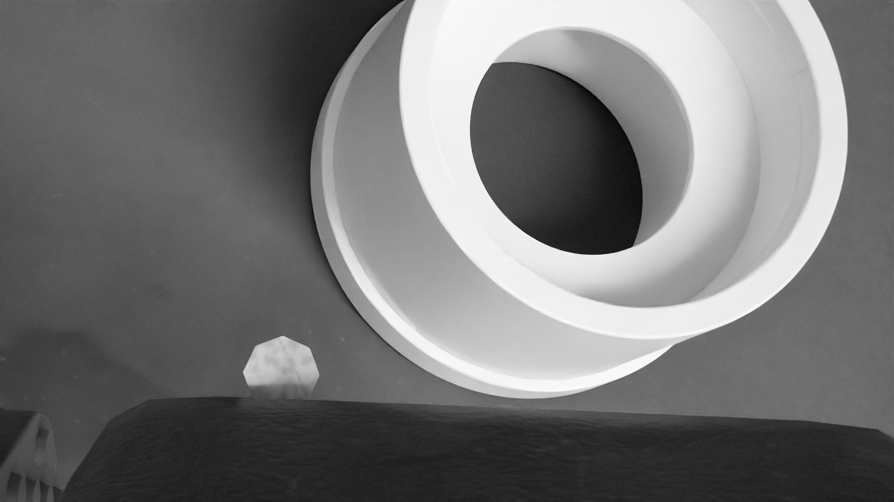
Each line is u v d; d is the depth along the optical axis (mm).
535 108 273
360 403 52
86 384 244
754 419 52
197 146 256
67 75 253
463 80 239
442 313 237
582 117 275
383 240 237
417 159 217
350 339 257
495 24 243
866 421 278
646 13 250
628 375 268
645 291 240
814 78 235
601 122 276
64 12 255
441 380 259
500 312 224
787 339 277
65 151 251
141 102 255
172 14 260
